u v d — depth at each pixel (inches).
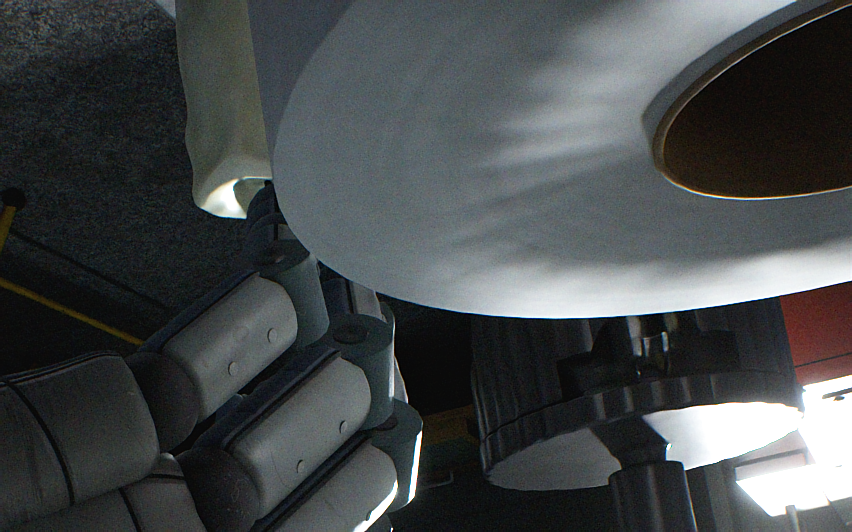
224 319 8.37
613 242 6.63
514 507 160.87
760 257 7.14
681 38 4.80
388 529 10.66
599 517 156.45
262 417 8.81
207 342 8.23
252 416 8.82
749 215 6.54
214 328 8.31
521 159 5.58
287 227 9.30
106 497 8.05
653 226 6.50
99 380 7.80
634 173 5.87
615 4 4.52
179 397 8.00
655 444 17.16
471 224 6.17
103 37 85.21
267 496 8.71
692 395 15.54
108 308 130.00
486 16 4.48
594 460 17.65
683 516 16.91
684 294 7.55
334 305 9.89
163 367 8.02
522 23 4.56
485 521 162.19
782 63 6.41
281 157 5.26
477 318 17.25
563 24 4.60
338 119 5.03
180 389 8.02
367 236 6.13
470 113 5.13
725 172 6.21
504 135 5.35
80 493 7.91
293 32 4.73
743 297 7.75
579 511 157.52
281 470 8.76
